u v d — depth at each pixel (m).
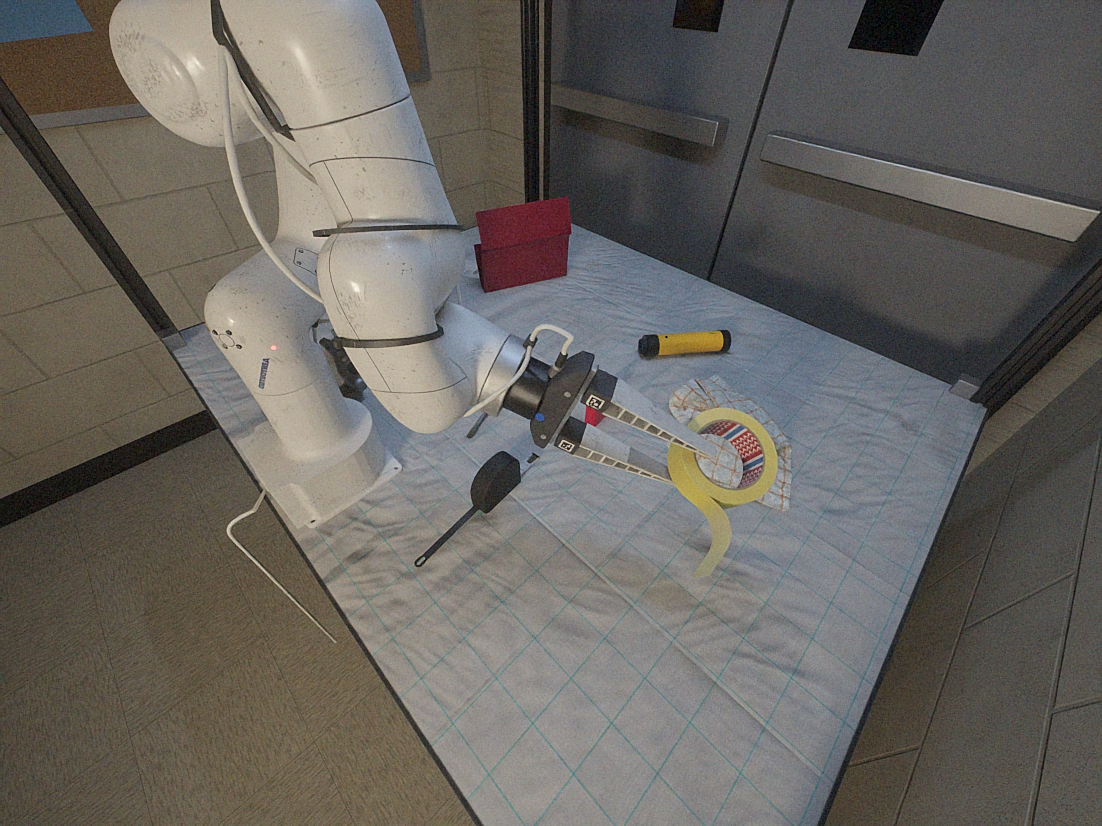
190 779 0.992
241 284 0.391
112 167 1.170
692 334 0.775
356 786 0.991
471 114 1.776
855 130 0.964
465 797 0.368
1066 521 0.617
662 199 1.377
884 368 0.781
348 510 0.554
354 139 0.262
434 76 1.606
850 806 0.624
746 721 0.410
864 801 0.602
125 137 1.158
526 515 0.556
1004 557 0.705
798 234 1.147
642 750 0.393
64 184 0.601
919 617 0.841
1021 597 0.592
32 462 1.376
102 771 0.998
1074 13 0.702
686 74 1.153
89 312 1.287
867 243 1.048
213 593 1.280
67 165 1.114
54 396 1.331
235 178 0.260
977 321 0.973
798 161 1.021
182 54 0.247
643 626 0.466
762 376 0.757
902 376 0.767
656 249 1.482
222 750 1.030
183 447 1.651
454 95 1.690
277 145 0.274
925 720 0.601
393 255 0.285
